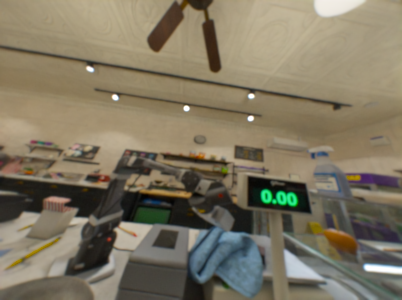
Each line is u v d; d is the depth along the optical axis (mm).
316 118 2102
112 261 319
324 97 1615
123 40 1209
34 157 1882
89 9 999
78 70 1685
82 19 1076
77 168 1994
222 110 2185
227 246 287
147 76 1637
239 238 315
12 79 2077
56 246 363
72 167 1994
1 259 296
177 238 305
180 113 2514
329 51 1083
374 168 1982
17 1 1006
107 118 2470
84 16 1050
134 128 2434
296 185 297
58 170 1946
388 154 1869
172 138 2429
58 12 1047
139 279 209
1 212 436
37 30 1217
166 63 1407
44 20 1121
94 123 2385
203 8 703
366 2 785
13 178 1443
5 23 1190
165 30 845
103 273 281
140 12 977
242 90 1670
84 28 1147
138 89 1927
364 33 936
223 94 1800
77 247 370
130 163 371
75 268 277
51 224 404
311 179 2378
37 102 2452
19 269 276
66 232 440
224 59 1272
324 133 2599
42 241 377
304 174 2405
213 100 1961
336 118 2025
